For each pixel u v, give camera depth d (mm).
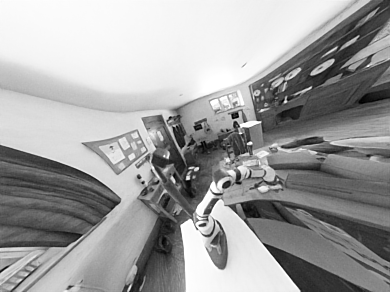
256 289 351
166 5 493
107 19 469
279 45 1577
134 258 886
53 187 599
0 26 492
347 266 542
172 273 823
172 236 1017
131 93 875
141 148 1463
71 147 710
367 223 399
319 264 534
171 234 1041
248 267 372
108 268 766
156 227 1106
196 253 438
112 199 741
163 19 512
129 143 1223
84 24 474
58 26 479
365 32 2130
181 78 1103
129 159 1147
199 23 597
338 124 1842
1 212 538
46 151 657
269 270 363
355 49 2172
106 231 749
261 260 374
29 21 476
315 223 773
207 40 698
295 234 610
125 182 964
